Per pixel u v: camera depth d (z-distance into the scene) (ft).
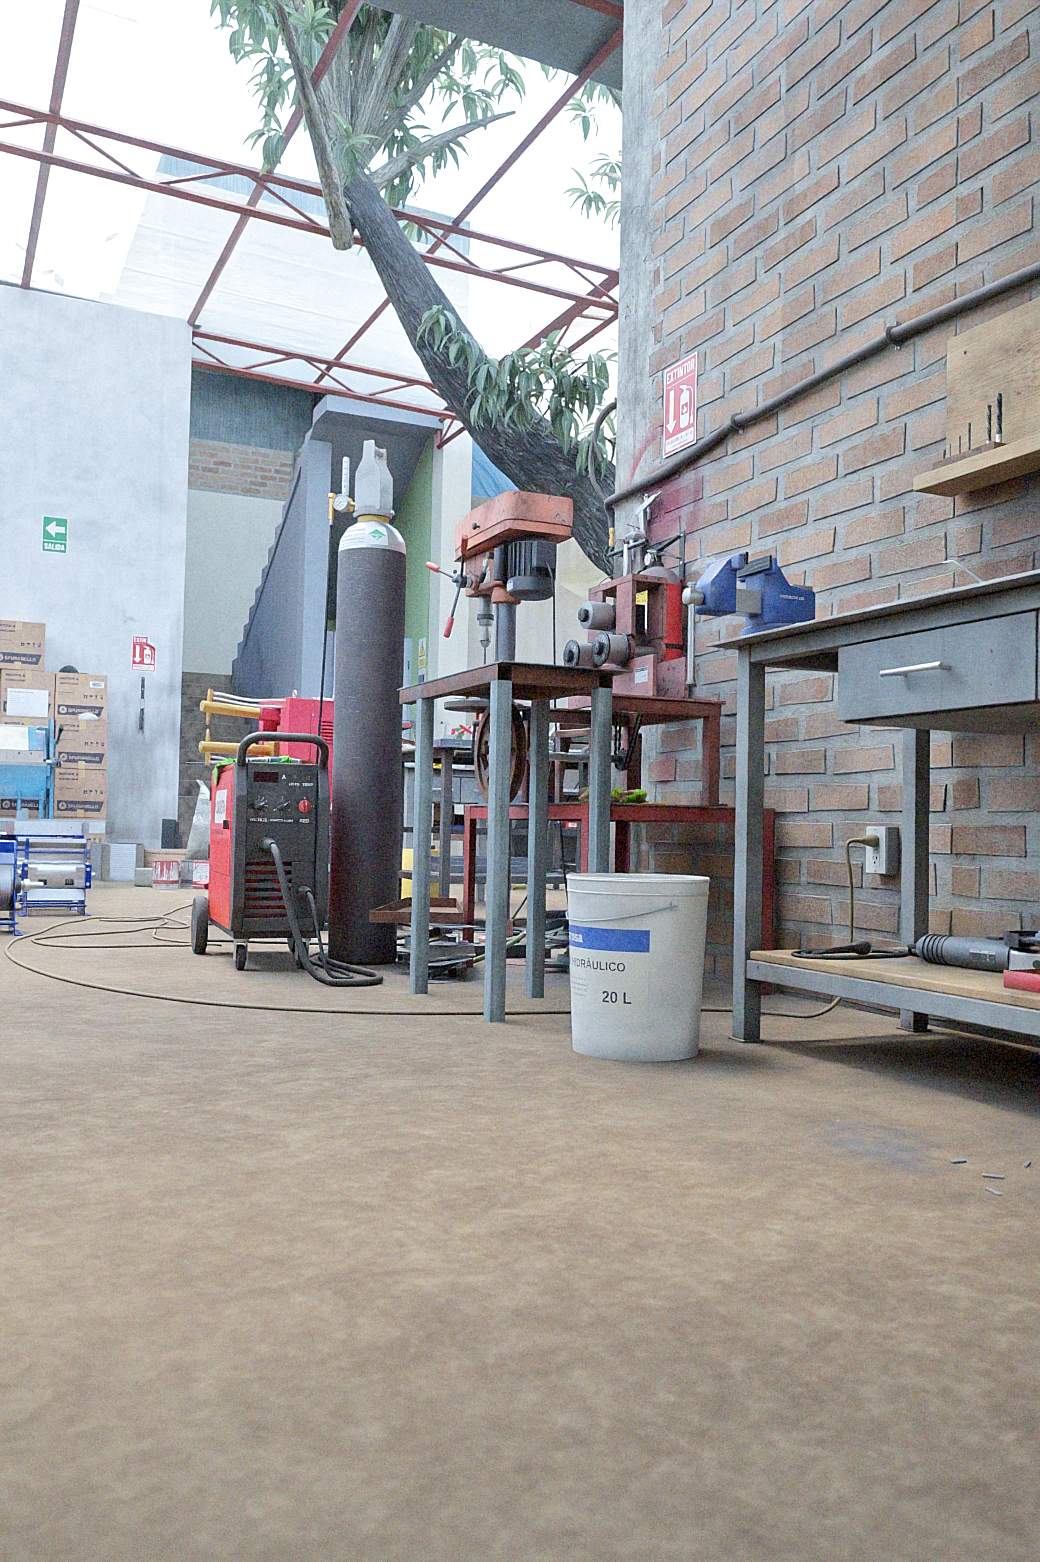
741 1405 3.295
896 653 7.708
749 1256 4.457
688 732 13.377
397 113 27.371
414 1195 5.111
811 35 11.869
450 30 22.499
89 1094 6.865
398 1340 3.666
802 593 8.960
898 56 10.734
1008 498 9.448
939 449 10.146
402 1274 4.207
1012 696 6.862
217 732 48.471
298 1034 8.968
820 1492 2.867
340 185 25.787
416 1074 7.608
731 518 12.781
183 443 35.656
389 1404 3.259
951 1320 3.905
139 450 35.145
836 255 11.397
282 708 19.618
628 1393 3.351
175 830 31.895
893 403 10.640
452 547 42.381
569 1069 7.868
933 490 9.732
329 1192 5.128
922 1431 3.172
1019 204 9.455
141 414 35.192
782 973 8.642
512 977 12.674
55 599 34.124
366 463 13.869
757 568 8.862
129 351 35.098
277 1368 3.460
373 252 26.809
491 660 43.774
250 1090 7.054
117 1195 5.026
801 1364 3.558
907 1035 9.494
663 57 14.357
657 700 11.122
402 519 45.774
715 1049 8.705
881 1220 4.907
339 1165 5.538
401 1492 2.829
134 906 22.027
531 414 27.057
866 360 10.995
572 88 23.735
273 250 39.946
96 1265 4.231
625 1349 3.636
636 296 14.737
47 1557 2.552
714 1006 10.862
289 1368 3.462
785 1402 3.318
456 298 42.537
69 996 10.652
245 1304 3.916
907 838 9.793
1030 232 9.362
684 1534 2.684
